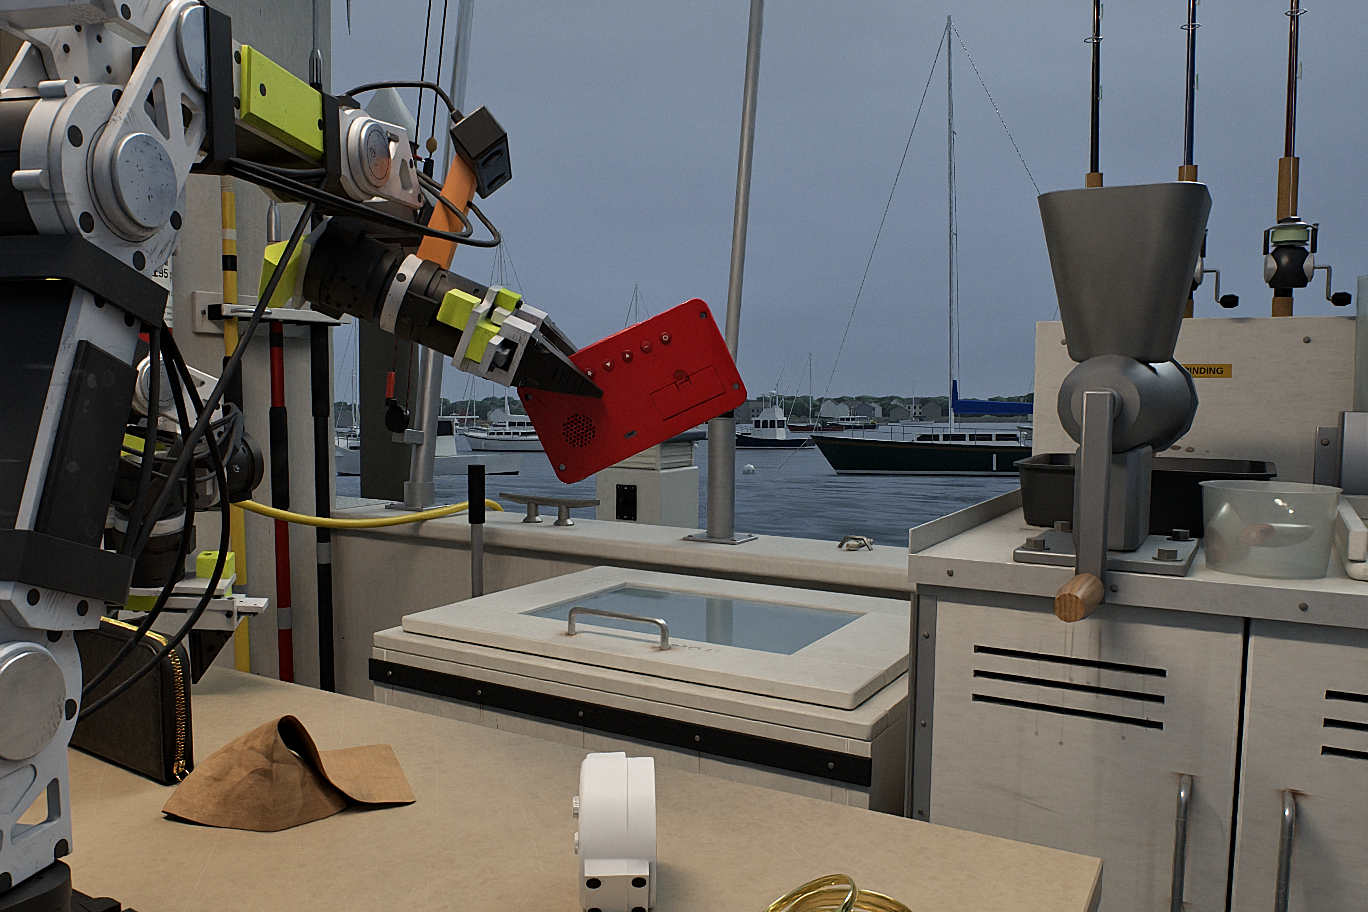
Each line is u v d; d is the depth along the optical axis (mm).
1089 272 959
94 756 800
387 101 4837
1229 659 874
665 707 1172
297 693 975
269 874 612
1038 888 604
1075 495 974
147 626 518
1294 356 1295
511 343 683
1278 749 858
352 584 2293
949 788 1008
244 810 676
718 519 1871
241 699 954
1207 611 869
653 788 562
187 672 751
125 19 444
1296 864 856
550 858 640
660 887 604
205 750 819
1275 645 855
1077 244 958
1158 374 991
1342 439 1211
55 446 410
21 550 385
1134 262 937
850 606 1505
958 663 996
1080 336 979
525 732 1280
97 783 746
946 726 1006
